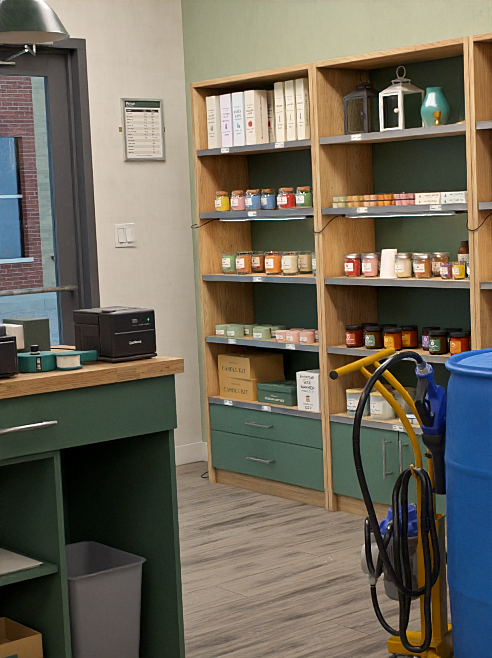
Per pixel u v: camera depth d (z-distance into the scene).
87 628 3.450
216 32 6.307
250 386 5.930
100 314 3.436
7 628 3.481
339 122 5.408
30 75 6.094
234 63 6.222
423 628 3.407
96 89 6.215
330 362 5.442
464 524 3.198
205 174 6.038
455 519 3.240
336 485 5.465
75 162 6.237
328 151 5.376
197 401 6.694
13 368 3.193
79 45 6.143
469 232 4.747
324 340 5.426
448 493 3.285
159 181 6.475
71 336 6.305
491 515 3.119
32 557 3.390
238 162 6.160
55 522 3.294
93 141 6.219
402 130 4.967
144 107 6.382
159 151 6.452
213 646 3.880
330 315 5.429
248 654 3.798
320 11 5.719
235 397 6.026
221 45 6.287
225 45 6.263
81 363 3.449
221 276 5.944
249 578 4.569
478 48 4.669
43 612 3.390
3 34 3.541
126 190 6.352
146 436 3.579
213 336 6.066
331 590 4.386
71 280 6.289
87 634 3.452
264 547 4.972
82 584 3.424
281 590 4.411
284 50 5.931
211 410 6.108
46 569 3.284
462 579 3.224
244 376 5.949
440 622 3.421
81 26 6.145
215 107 5.925
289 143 5.487
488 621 3.159
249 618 4.127
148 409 3.422
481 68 4.685
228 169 6.123
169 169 6.510
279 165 6.017
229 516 5.491
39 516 3.357
